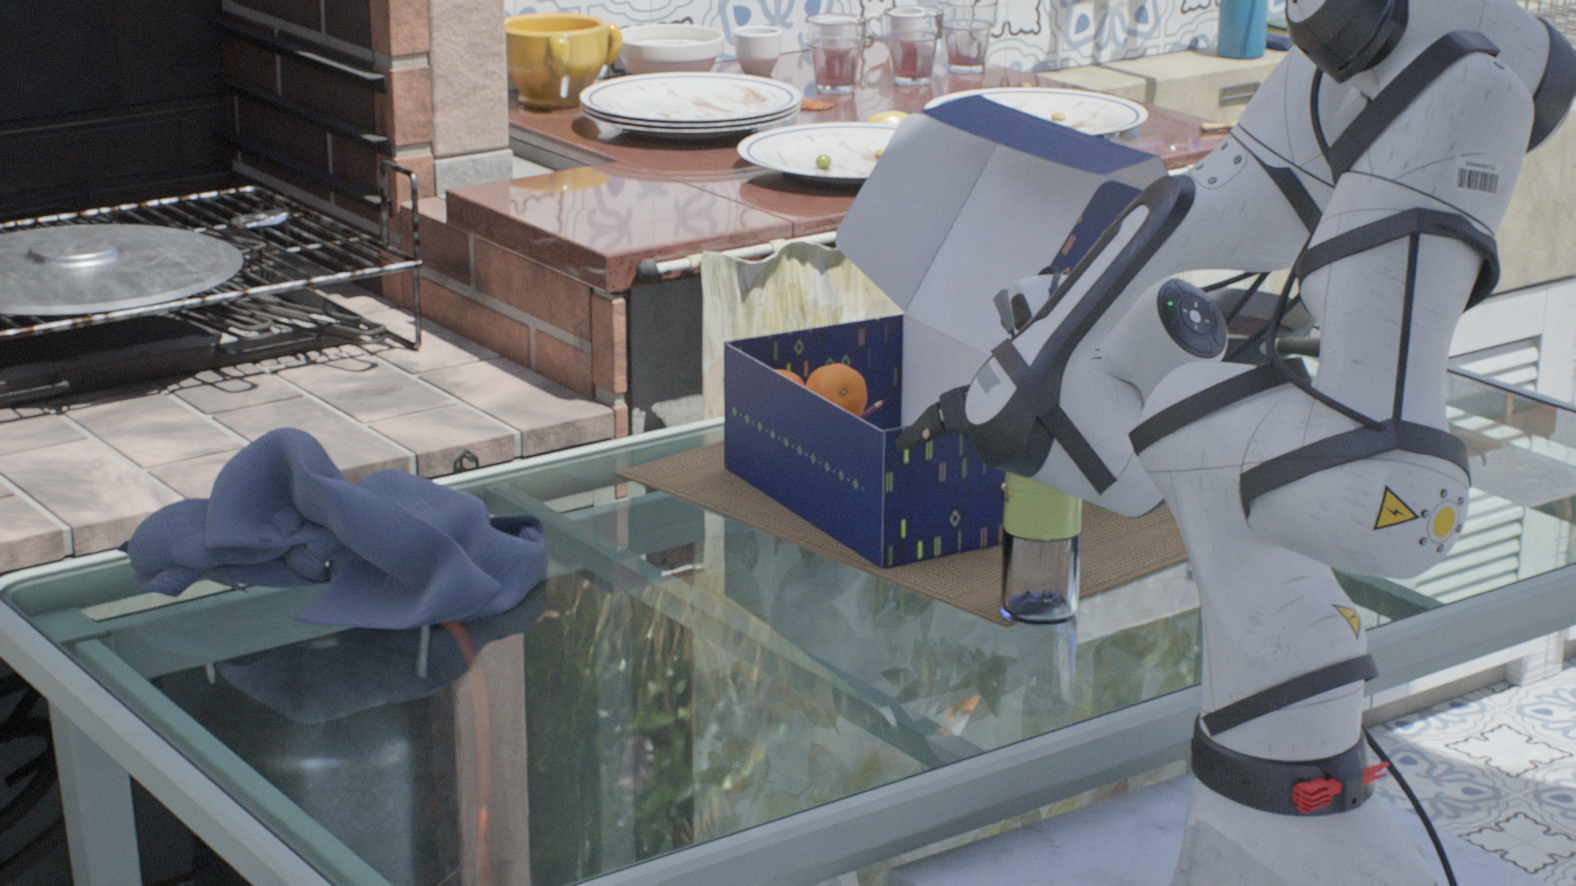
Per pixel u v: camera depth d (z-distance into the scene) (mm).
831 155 3103
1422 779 3801
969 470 2437
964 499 2444
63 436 2698
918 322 2690
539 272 2857
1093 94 3336
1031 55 3952
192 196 3181
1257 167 2020
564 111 3345
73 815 2429
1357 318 1814
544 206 2908
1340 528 1780
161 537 2359
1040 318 2081
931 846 3190
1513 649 4019
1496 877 2022
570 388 2850
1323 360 1819
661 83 3347
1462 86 1827
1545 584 2402
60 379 2776
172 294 2774
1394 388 1797
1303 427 1810
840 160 3081
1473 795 3755
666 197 2946
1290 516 1810
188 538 2354
